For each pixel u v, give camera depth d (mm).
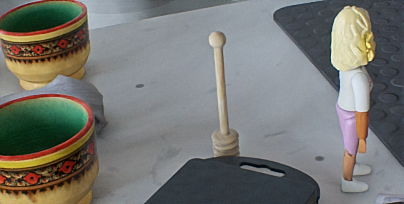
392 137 580
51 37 681
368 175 544
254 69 719
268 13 843
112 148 613
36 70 696
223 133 563
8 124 557
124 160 595
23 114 561
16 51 689
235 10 860
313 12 823
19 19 746
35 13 754
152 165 585
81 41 708
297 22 802
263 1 878
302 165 565
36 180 492
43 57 689
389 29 765
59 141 573
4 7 1043
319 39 757
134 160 594
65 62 700
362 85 477
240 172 520
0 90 731
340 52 479
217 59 533
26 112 562
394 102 628
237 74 712
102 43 810
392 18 790
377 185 532
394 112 614
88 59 776
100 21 1047
